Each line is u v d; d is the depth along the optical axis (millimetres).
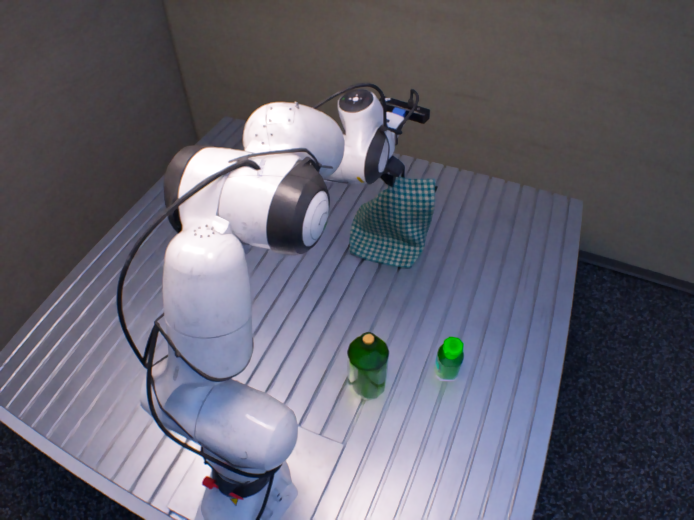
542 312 1213
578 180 1943
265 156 585
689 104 1514
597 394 1770
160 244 1425
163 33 2234
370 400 1072
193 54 2312
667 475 1520
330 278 1321
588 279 2158
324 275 1322
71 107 1871
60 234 2010
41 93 1709
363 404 1079
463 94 1899
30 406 1073
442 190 1543
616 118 1685
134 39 2074
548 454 1626
